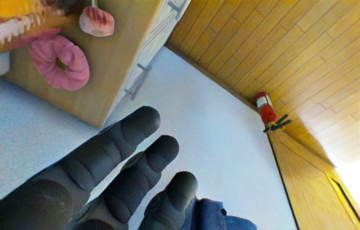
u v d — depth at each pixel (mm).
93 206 65
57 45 326
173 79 921
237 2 965
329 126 1336
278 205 759
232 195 643
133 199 73
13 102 428
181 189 87
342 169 1574
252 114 1229
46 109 461
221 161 727
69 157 60
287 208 782
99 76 387
